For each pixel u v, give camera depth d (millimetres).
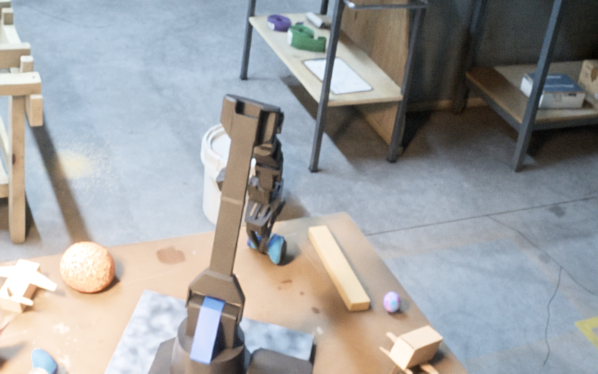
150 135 3955
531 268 3643
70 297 1722
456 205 3940
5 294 1635
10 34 3192
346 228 2086
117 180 3621
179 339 1528
